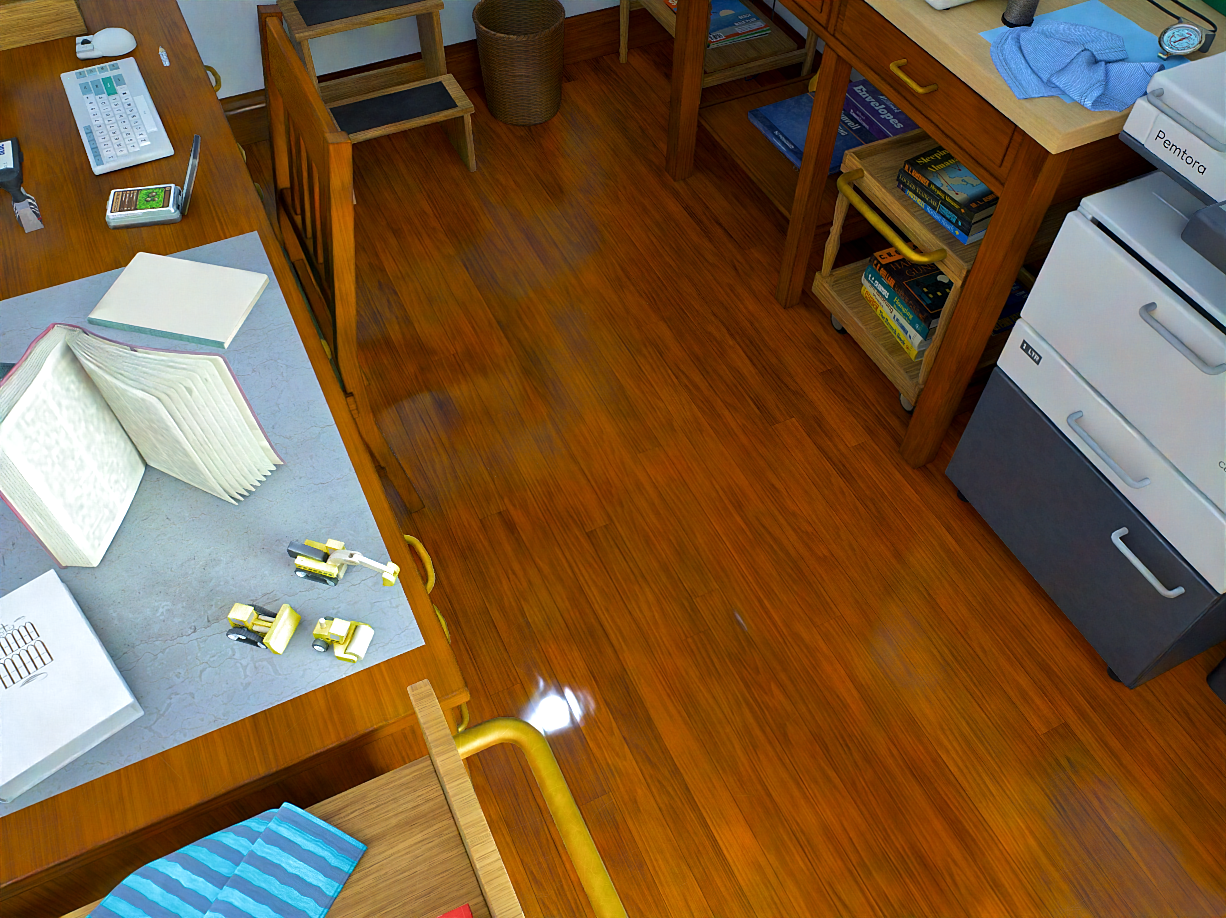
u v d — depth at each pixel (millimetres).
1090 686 1920
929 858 1720
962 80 1646
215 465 1165
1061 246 1634
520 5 2944
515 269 2616
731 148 2621
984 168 1725
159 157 1641
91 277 1471
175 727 1053
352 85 2858
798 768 1813
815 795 1783
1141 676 1839
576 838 795
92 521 1150
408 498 2095
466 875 929
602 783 1790
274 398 1333
